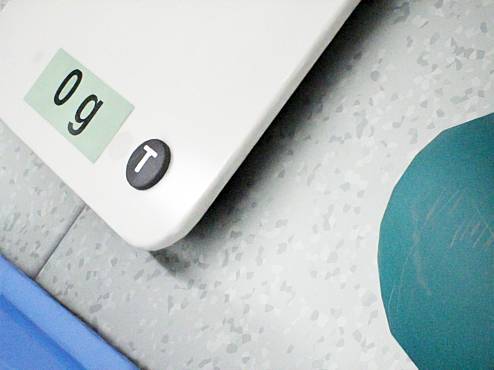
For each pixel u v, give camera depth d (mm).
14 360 456
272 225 406
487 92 372
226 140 409
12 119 492
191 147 418
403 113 390
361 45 414
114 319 435
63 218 476
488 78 374
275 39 414
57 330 389
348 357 365
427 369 118
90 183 445
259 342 389
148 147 428
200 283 416
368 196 385
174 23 452
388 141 389
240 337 395
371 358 359
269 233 405
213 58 430
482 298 108
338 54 419
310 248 391
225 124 412
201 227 426
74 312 450
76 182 450
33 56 501
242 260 408
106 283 445
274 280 396
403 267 116
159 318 421
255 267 403
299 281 389
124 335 429
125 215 425
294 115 420
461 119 374
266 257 402
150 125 437
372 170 388
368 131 396
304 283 387
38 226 484
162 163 421
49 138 471
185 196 410
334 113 409
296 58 404
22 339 458
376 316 364
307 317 381
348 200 390
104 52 472
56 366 440
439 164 116
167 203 414
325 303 379
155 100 441
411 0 407
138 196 425
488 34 381
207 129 417
